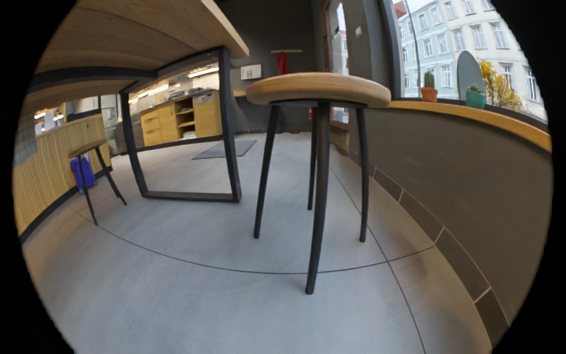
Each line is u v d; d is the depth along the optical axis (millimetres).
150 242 439
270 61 2437
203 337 193
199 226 562
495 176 131
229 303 291
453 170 307
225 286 337
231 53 523
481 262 131
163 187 894
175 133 2360
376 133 846
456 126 270
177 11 157
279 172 1073
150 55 304
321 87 177
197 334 196
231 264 409
